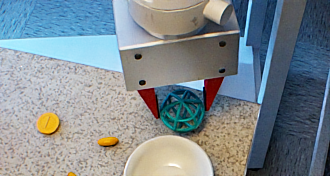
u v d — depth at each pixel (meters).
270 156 1.629
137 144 0.629
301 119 1.676
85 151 0.621
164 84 0.536
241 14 1.785
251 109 0.655
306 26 1.790
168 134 0.636
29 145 0.618
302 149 1.644
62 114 0.634
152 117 0.641
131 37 0.487
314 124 1.674
